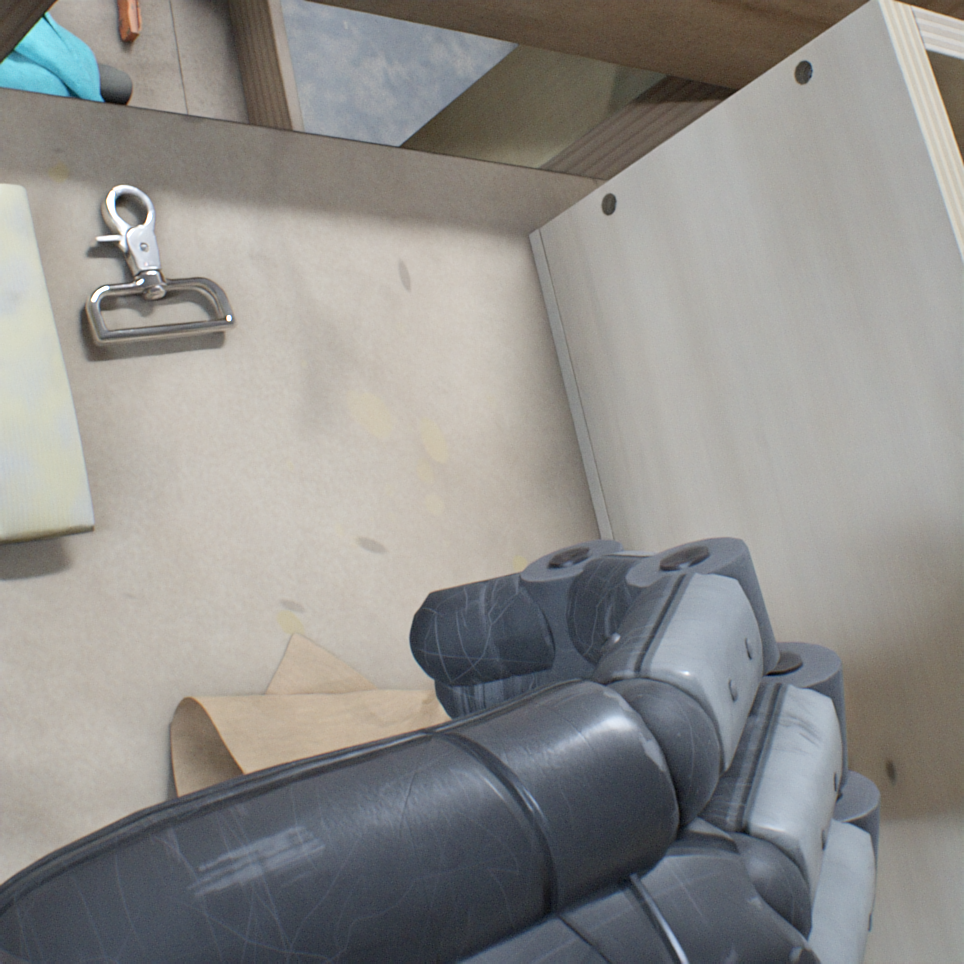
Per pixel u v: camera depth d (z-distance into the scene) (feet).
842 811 0.777
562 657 0.767
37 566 2.090
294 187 2.561
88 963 0.503
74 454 2.109
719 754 0.606
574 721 0.580
